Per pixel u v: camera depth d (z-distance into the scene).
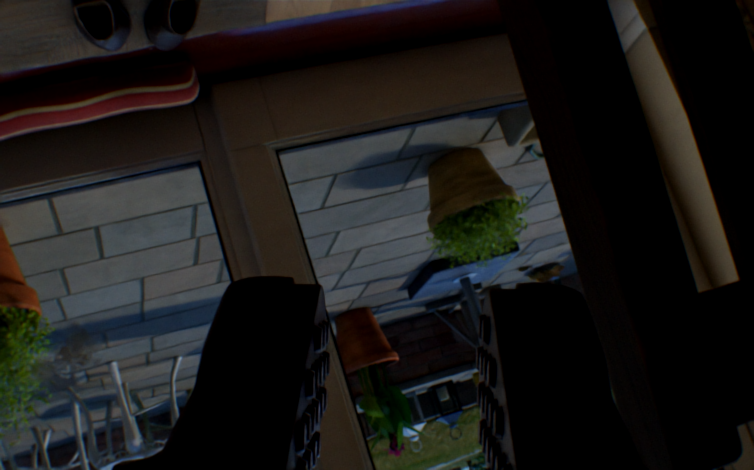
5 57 1.656
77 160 1.952
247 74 2.040
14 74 1.739
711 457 0.427
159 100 1.855
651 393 0.428
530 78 0.471
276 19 1.869
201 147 2.022
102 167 1.959
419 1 1.977
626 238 0.436
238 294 0.100
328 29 1.964
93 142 1.973
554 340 0.091
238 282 0.103
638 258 0.436
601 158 0.441
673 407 0.426
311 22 1.916
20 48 1.650
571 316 0.096
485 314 0.105
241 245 1.964
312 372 0.089
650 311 0.432
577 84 0.445
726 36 0.501
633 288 0.432
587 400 0.082
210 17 1.755
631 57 2.200
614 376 0.454
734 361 0.450
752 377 0.451
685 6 0.496
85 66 1.795
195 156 2.022
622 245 0.435
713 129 0.484
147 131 2.008
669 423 0.424
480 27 2.178
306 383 0.088
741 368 0.450
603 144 0.443
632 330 0.432
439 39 2.179
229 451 0.074
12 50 1.647
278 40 1.941
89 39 1.625
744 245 0.474
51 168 1.934
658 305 0.434
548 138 0.467
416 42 2.149
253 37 1.897
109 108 1.823
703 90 0.488
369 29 2.020
